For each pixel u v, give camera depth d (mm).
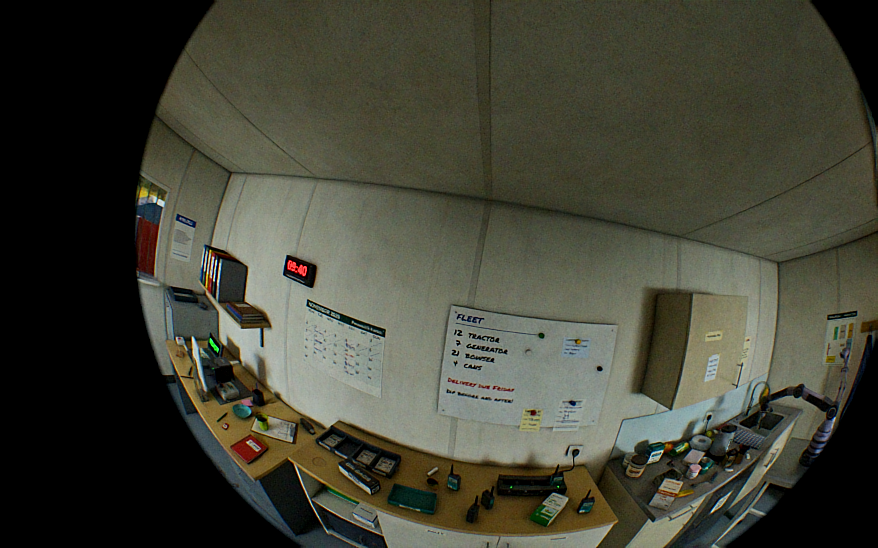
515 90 493
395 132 704
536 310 1107
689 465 606
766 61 169
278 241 1058
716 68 264
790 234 748
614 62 358
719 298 873
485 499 533
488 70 438
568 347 1045
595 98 470
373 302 1049
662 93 392
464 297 1097
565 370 1015
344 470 445
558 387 991
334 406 854
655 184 771
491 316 1060
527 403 961
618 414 979
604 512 449
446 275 1116
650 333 1108
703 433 896
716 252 1266
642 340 1096
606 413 980
